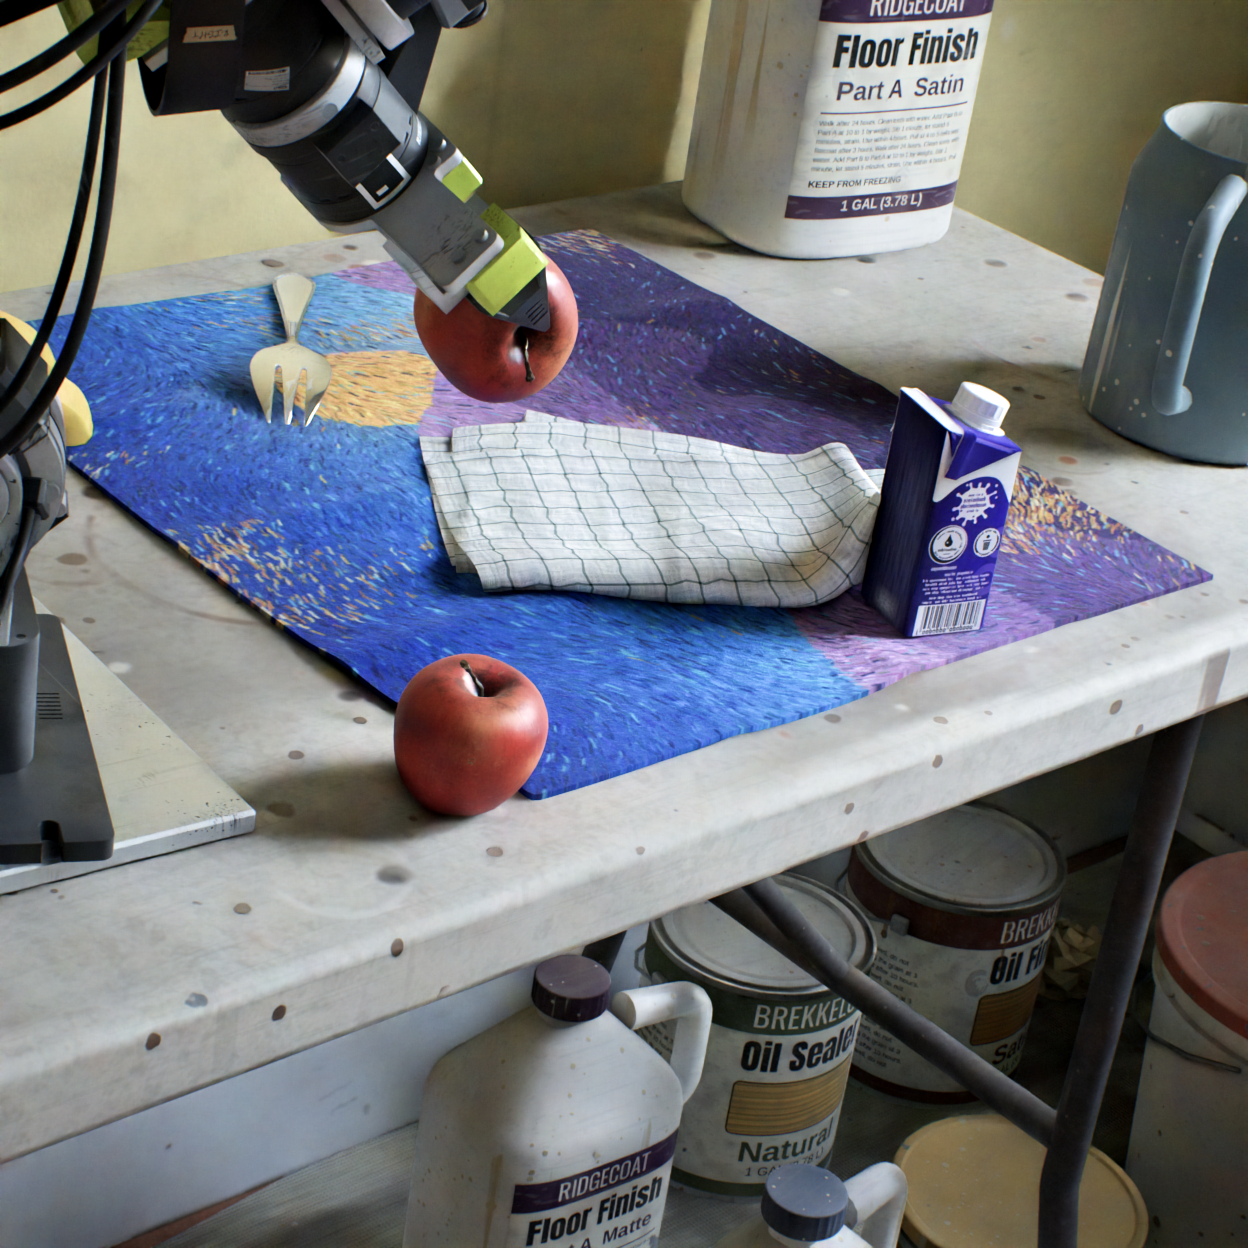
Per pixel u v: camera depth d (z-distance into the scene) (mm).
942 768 1338
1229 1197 2126
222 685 1285
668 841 1228
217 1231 2091
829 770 1293
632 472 1503
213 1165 2099
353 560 1398
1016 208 2261
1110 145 2304
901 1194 1867
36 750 1179
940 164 1860
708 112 1844
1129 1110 2370
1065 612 1453
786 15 1769
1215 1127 2112
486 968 1182
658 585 1389
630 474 1500
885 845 2314
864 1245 1803
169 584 1359
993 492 1383
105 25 962
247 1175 2129
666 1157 1979
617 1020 1955
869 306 1792
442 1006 2192
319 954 1119
